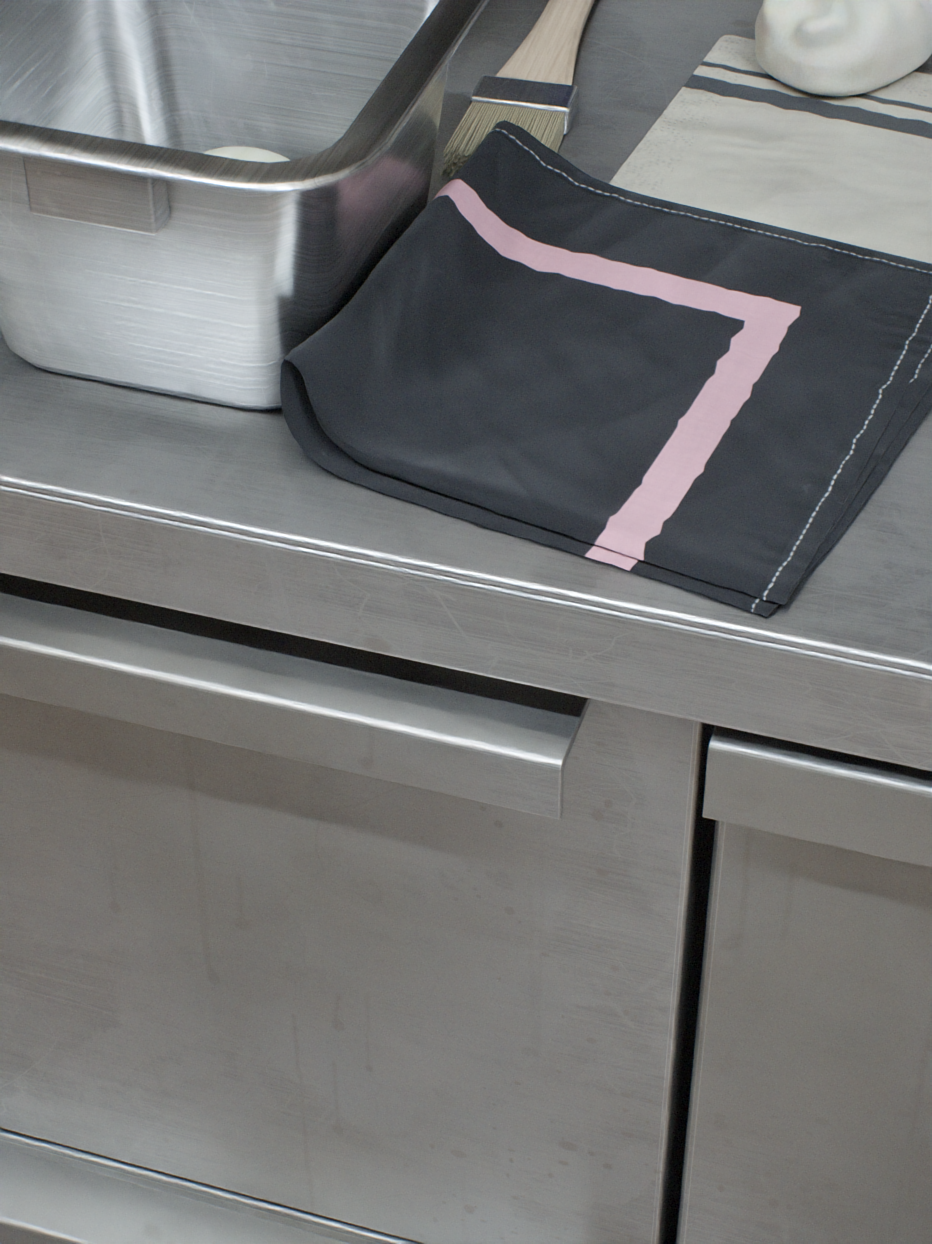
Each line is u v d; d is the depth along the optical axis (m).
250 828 0.828
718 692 0.687
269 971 0.877
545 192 0.829
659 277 0.795
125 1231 0.981
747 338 0.770
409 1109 0.905
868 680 0.667
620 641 0.687
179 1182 0.990
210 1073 0.930
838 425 0.734
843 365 0.758
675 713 0.698
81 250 0.715
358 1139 0.928
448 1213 0.941
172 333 0.729
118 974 0.907
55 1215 0.987
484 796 0.730
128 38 0.821
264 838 0.829
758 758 0.701
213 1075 0.931
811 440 0.728
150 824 0.844
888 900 0.753
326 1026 0.887
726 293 0.788
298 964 0.869
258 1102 0.933
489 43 0.930
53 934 0.904
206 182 0.662
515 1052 0.862
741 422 0.735
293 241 0.692
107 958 0.903
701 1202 0.885
